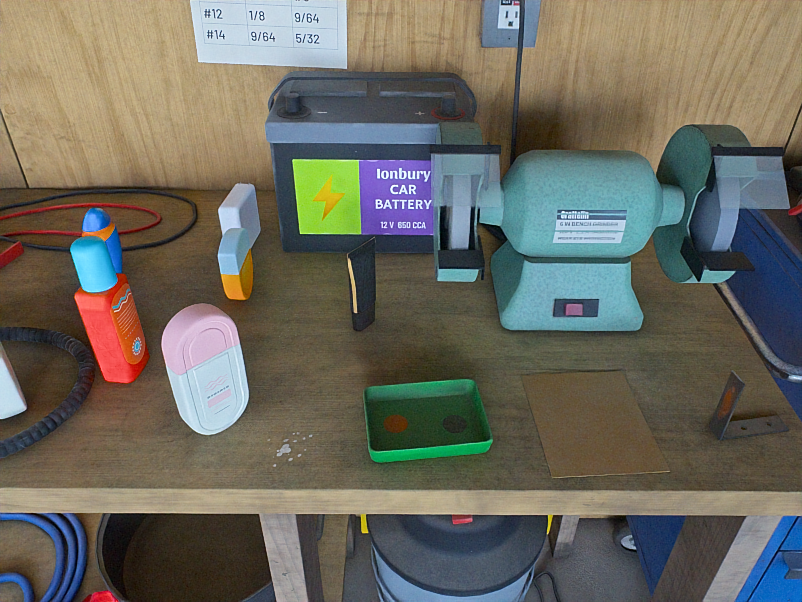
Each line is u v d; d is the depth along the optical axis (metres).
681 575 0.840
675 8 0.924
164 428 0.669
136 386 0.717
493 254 0.889
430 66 0.971
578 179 0.714
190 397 0.615
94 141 1.040
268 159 1.058
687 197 0.755
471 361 0.754
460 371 0.740
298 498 0.615
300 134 0.823
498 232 0.984
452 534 1.111
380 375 0.734
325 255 0.929
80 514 1.380
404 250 0.929
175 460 0.636
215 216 1.015
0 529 1.350
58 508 0.624
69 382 0.721
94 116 1.016
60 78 0.981
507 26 0.895
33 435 0.642
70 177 1.076
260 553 1.308
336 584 1.261
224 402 0.651
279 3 0.919
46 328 0.794
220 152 1.051
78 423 0.673
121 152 1.051
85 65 0.970
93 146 1.045
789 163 1.064
